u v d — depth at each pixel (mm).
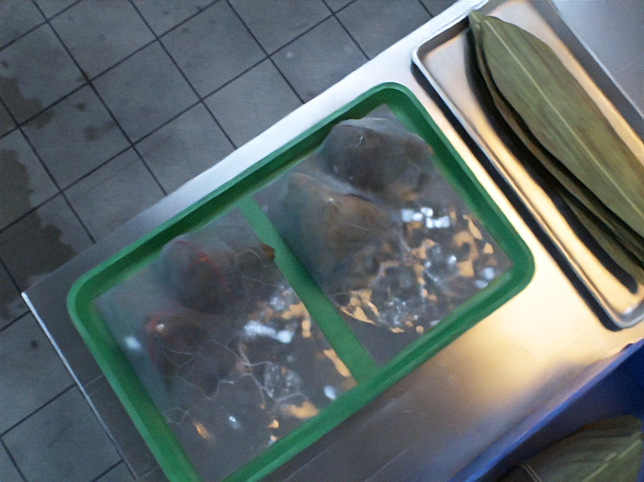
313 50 1801
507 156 880
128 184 1722
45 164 1730
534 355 830
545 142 842
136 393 811
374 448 806
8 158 1732
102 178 1724
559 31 910
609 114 893
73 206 1709
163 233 838
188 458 799
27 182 1720
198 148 1743
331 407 812
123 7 1821
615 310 841
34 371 1626
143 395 813
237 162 876
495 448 759
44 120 1754
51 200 1711
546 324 838
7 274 1672
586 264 853
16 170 1726
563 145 841
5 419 1603
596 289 846
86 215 1704
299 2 1829
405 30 1815
